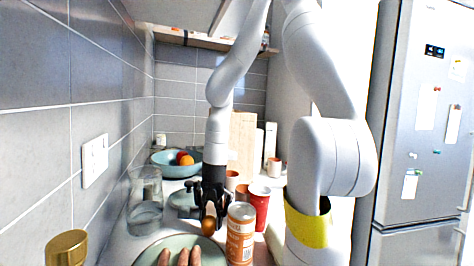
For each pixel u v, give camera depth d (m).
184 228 0.595
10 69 0.205
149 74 1.153
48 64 0.265
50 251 0.183
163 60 1.348
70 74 0.320
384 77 1.096
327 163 0.229
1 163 0.199
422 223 1.206
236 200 0.672
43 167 0.261
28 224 0.238
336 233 0.254
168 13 0.642
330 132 0.240
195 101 1.443
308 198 0.238
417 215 1.154
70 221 0.333
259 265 0.485
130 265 0.453
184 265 0.422
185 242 0.514
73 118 0.332
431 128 1.106
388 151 1.064
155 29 1.124
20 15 0.216
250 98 1.566
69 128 0.321
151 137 1.326
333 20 1.027
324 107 0.321
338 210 1.180
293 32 0.357
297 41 0.344
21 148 0.223
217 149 0.527
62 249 0.187
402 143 1.050
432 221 1.239
